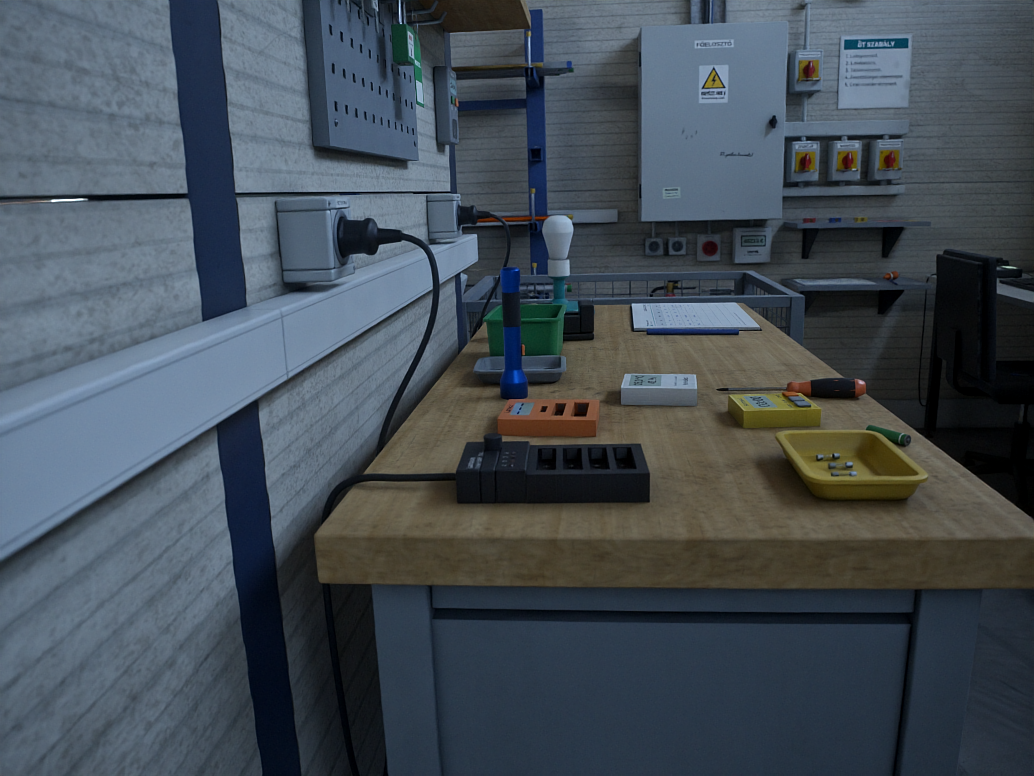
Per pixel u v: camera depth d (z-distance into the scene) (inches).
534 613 25.10
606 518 23.36
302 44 31.09
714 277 90.64
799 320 69.39
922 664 23.55
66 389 14.72
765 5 134.77
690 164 133.83
